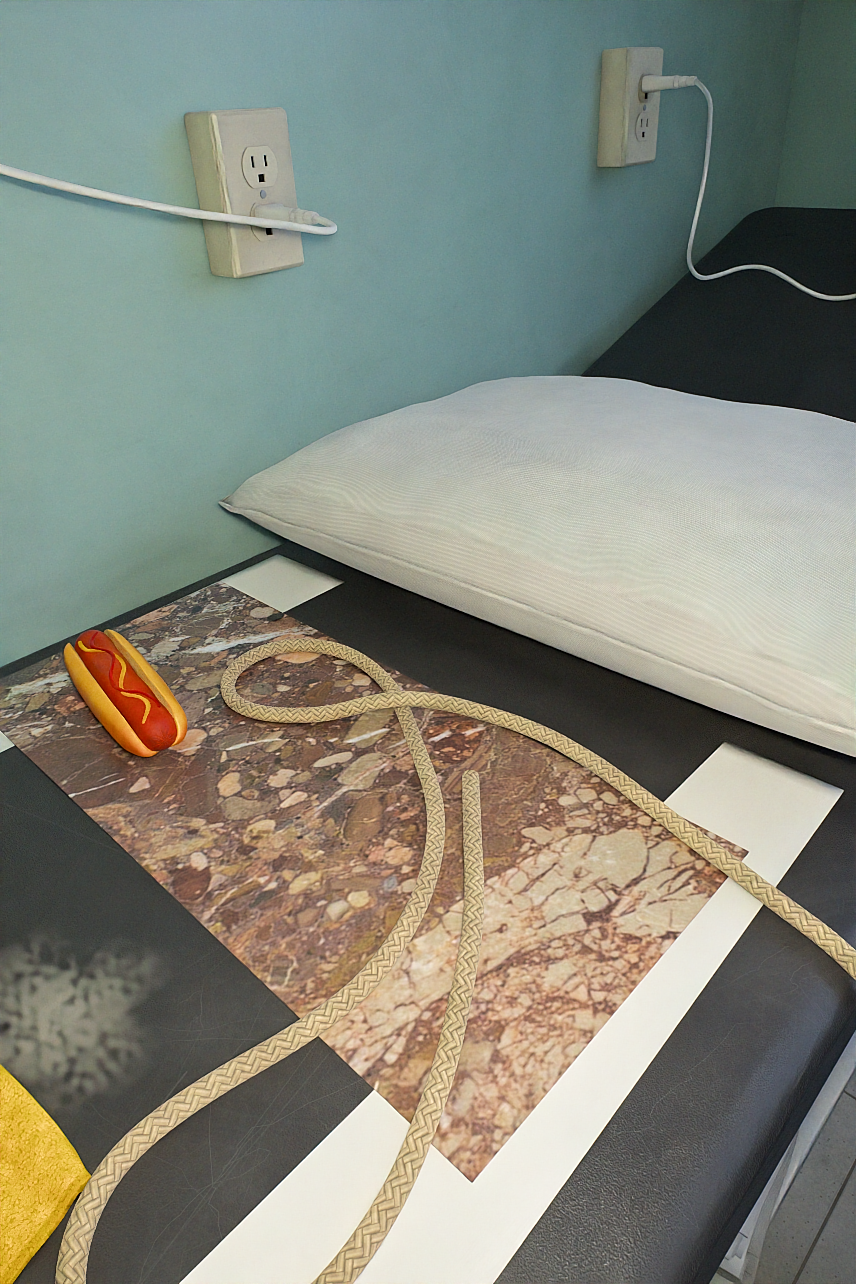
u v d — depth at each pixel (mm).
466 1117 331
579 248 1076
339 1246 297
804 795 474
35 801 501
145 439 738
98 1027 373
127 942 411
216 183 674
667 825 450
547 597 544
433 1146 324
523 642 621
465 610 610
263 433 824
